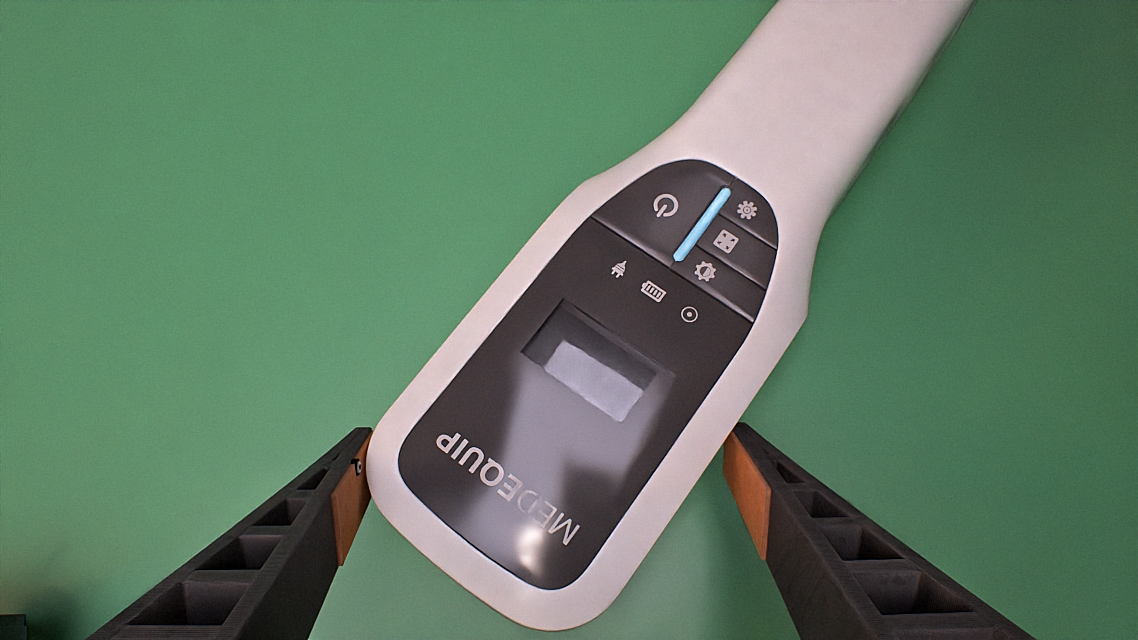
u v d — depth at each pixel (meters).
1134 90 0.257
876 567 0.117
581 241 0.178
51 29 0.272
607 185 0.185
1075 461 0.216
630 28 0.267
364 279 0.238
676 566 0.209
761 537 0.150
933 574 0.114
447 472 0.161
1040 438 0.218
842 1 0.198
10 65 0.267
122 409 0.225
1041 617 0.202
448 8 0.271
